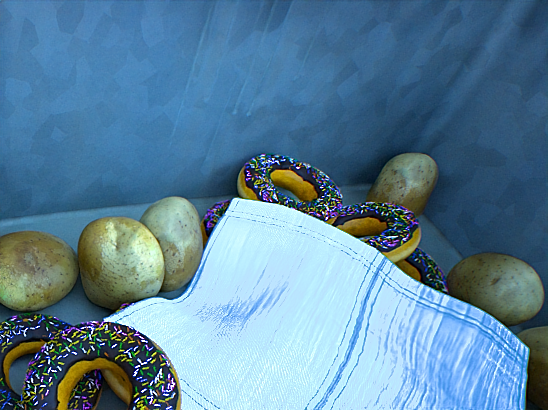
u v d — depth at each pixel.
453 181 0.456
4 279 0.360
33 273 0.359
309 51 0.371
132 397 0.268
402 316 0.349
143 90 0.377
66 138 0.402
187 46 0.351
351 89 0.410
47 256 0.367
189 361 0.318
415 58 0.391
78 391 0.324
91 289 0.376
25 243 0.368
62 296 0.378
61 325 0.358
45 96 0.365
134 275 0.343
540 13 0.338
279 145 0.454
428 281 0.402
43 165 0.421
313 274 0.355
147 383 0.265
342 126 0.447
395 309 0.353
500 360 0.319
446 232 0.474
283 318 0.319
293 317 0.319
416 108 0.442
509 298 0.344
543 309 0.383
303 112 0.424
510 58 0.372
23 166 0.418
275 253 0.388
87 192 0.459
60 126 0.391
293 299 0.339
